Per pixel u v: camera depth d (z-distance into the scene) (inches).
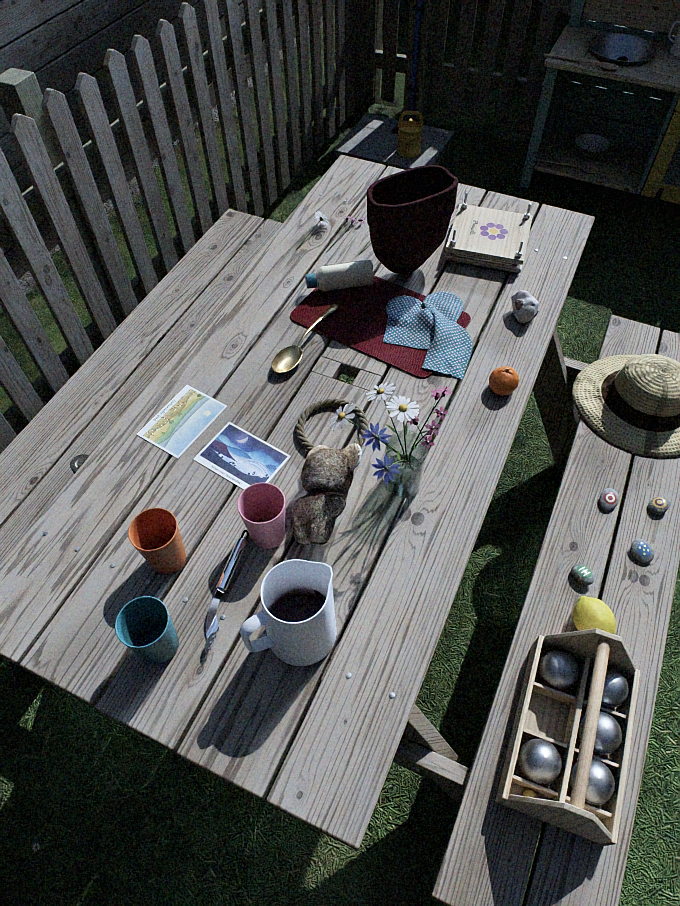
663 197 104.86
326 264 58.23
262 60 90.61
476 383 49.66
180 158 120.98
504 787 40.98
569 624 49.67
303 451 46.10
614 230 106.40
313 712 35.67
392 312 53.67
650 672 47.41
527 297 52.48
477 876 40.13
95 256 76.36
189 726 35.96
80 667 37.25
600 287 98.08
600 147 111.20
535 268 57.59
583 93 110.59
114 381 65.00
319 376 50.28
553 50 97.70
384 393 37.79
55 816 57.32
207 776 59.20
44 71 92.04
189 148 82.36
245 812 57.43
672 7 95.75
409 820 56.91
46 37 90.30
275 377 50.28
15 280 63.85
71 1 91.90
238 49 84.50
